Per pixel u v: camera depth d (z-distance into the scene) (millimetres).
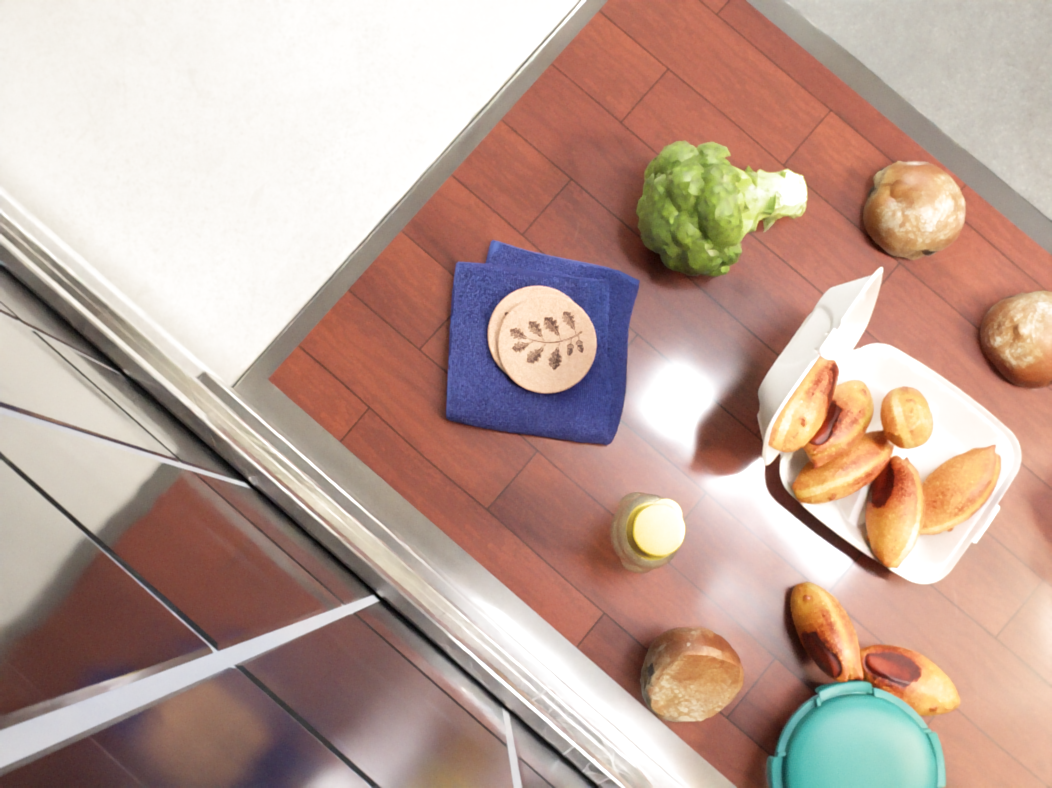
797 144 1398
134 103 1380
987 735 1339
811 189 1394
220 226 1369
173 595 338
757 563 1350
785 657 1340
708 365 1370
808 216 1390
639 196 1386
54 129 1374
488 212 1379
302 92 1387
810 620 1294
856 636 1287
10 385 435
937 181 1340
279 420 1350
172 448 648
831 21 2359
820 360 1270
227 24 1392
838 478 1287
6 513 281
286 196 1375
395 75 1393
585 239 1380
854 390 1299
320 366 1356
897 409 1260
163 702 246
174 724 239
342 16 1397
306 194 1376
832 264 1386
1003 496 1366
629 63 1402
